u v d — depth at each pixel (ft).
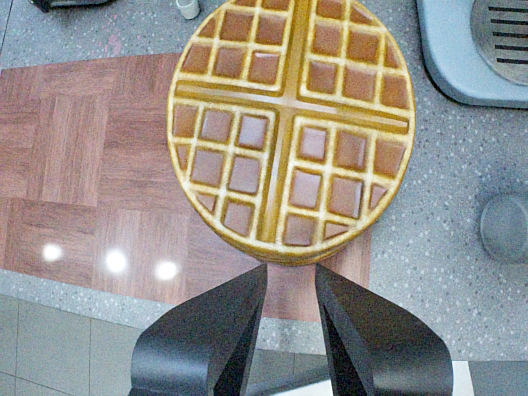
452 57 0.910
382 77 0.658
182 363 0.221
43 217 1.129
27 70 1.218
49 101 1.182
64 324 4.222
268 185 0.673
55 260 1.104
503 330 0.896
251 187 0.671
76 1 1.150
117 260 1.072
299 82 0.684
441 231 0.957
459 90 0.909
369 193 0.636
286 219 0.654
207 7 1.137
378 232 0.982
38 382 4.185
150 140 1.102
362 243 0.981
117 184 1.101
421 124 0.999
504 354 0.887
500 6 0.894
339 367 0.336
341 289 0.348
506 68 0.872
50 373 4.175
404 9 1.046
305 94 0.674
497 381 1.927
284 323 0.988
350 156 0.655
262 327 0.994
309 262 0.878
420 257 0.957
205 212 0.673
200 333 0.249
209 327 0.261
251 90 0.697
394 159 0.642
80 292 1.082
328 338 0.369
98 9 1.204
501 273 0.916
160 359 0.224
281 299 0.993
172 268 1.045
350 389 0.316
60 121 1.163
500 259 0.921
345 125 0.657
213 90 0.716
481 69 0.895
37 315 4.294
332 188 0.652
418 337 0.228
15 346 4.293
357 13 0.682
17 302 4.361
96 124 1.138
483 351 0.897
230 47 0.710
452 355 0.910
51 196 1.134
